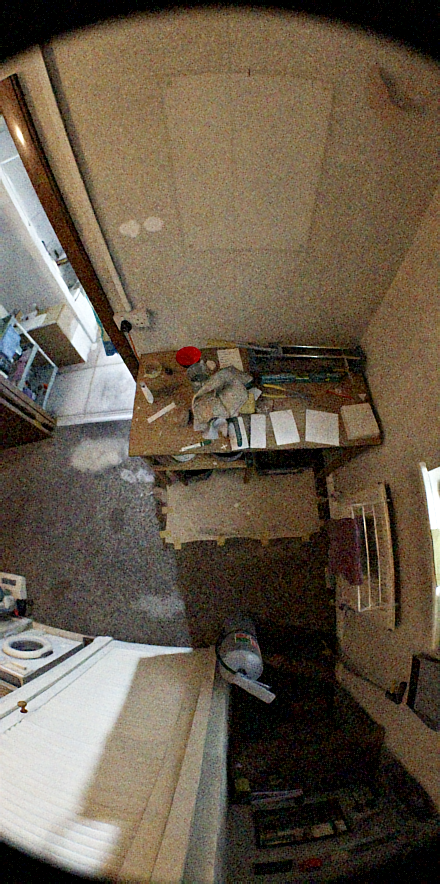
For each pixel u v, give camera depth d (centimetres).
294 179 45.4
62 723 48.0
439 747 27.7
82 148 30.1
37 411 173.1
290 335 113.6
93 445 192.2
